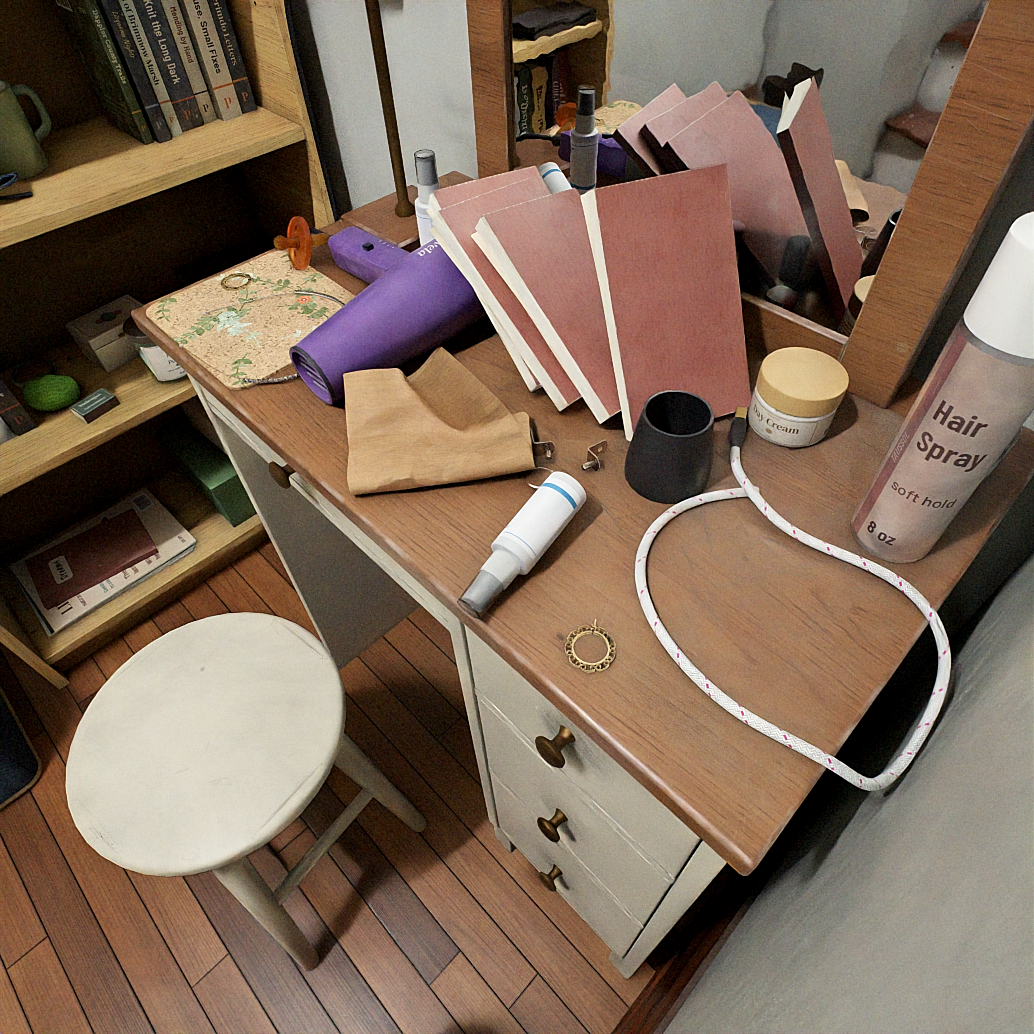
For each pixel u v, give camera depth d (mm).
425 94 848
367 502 491
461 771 1101
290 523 929
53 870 1017
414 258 562
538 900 980
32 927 969
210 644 760
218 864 621
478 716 658
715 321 510
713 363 519
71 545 1276
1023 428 528
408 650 1243
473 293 573
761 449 518
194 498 1385
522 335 527
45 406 1025
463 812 1060
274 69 953
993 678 378
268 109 1026
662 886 537
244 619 779
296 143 1023
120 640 1267
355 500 492
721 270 502
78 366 1117
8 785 1058
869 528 443
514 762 659
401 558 464
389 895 988
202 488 1339
